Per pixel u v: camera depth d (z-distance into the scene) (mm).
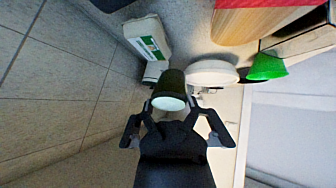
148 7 180
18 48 144
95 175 193
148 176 63
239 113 744
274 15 119
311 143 742
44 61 169
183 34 239
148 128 112
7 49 136
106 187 172
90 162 225
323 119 746
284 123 825
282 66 223
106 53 272
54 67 182
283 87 880
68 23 189
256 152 852
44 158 191
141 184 63
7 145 150
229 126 739
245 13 122
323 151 710
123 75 346
